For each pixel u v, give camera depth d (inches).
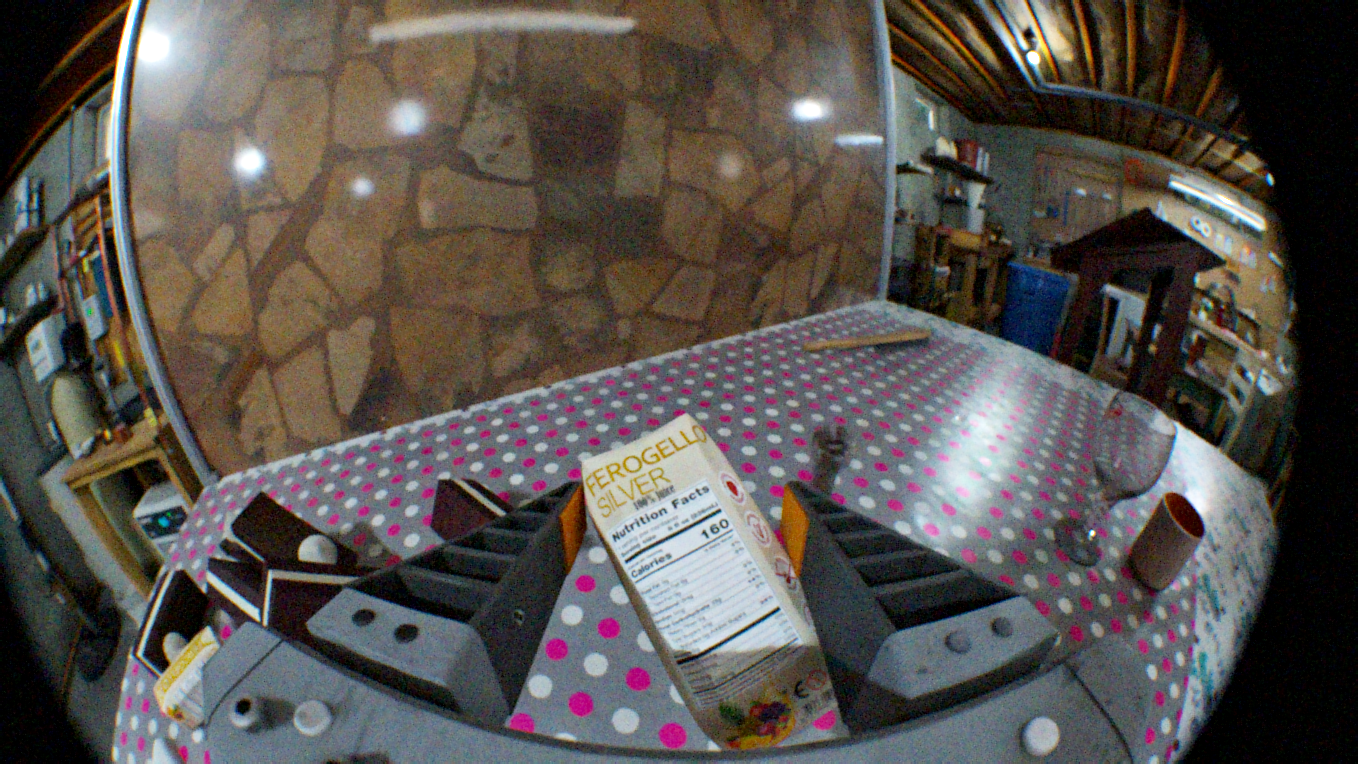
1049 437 14.34
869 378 22.84
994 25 33.38
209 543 10.87
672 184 23.84
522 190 19.87
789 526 4.15
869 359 25.46
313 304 16.49
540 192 20.38
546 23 16.16
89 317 17.80
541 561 3.32
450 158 17.35
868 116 29.61
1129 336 42.36
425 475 16.93
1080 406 16.10
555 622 10.23
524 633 2.77
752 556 3.70
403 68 14.02
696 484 4.19
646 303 26.35
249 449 16.52
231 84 9.06
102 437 18.84
